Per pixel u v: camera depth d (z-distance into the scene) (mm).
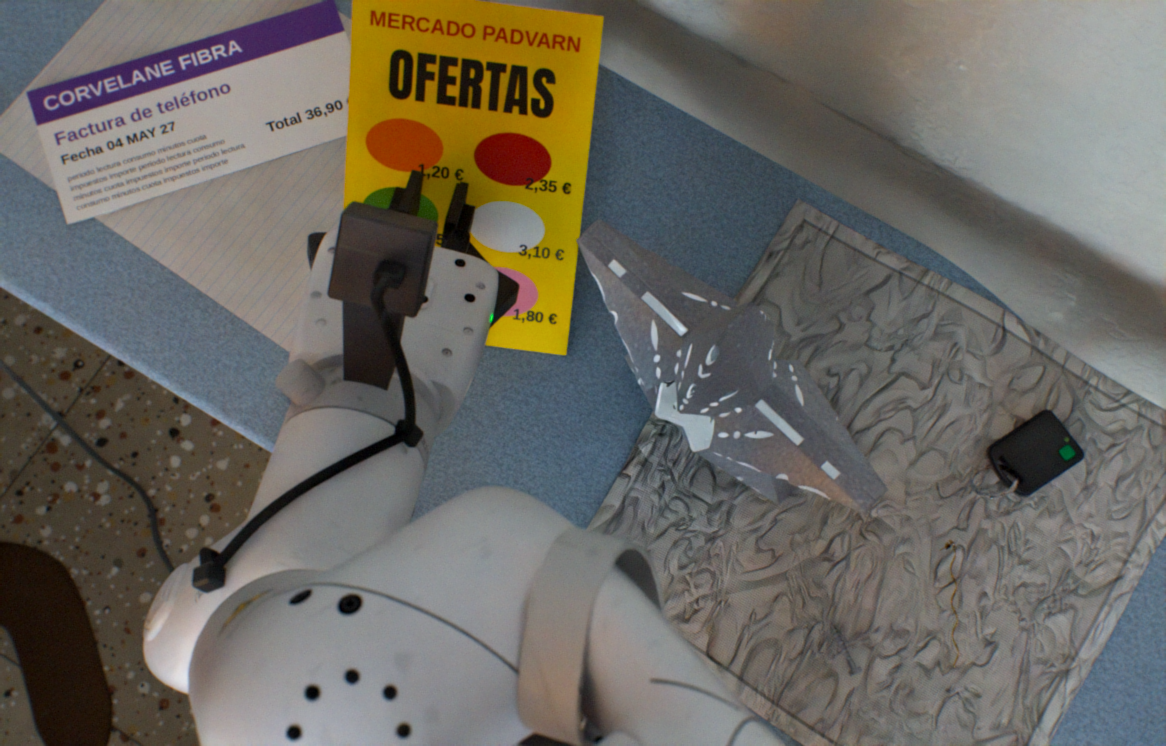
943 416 896
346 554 643
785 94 993
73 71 961
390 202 840
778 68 968
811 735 843
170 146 945
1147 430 893
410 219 653
